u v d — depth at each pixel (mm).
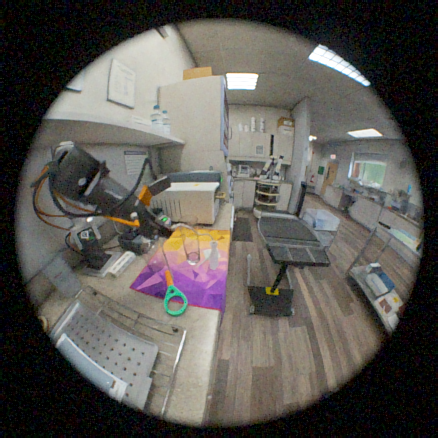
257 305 940
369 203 2188
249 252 1782
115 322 192
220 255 444
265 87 1599
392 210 1389
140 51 270
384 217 1672
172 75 694
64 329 98
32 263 127
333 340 560
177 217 645
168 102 676
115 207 147
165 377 115
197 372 134
